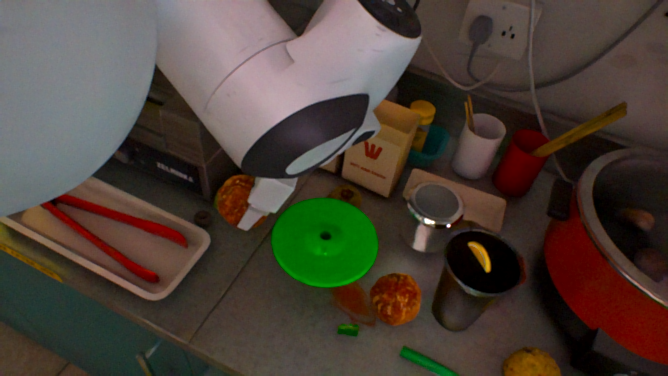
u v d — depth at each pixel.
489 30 0.738
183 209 0.759
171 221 0.719
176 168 0.727
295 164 0.342
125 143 0.745
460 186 0.806
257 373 0.598
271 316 0.651
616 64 0.740
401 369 0.617
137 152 0.747
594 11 0.704
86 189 0.764
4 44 0.093
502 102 0.837
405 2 0.360
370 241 0.666
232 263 0.701
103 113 0.126
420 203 0.683
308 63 0.316
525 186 0.818
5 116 0.100
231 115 0.313
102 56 0.118
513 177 0.808
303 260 0.639
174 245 0.712
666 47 0.694
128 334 0.805
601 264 0.549
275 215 0.766
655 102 0.751
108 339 0.902
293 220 0.679
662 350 0.546
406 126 0.753
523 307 0.693
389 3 0.344
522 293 0.709
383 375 0.610
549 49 0.769
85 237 0.687
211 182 0.732
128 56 0.129
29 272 0.823
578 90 0.793
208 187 0.730
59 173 0.128
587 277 0.573
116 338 0.866
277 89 0.306
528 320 0.680
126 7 0.127
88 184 0.760
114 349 0.939
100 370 1.186
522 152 0.769
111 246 0.701
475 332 0.661
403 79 0.895
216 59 0.311
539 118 0.770
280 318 0.650
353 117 0.344
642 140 0.801
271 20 0.329
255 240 0.731
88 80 0.116
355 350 0.629
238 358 0.609
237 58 0.310
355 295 0.682
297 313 0.657
